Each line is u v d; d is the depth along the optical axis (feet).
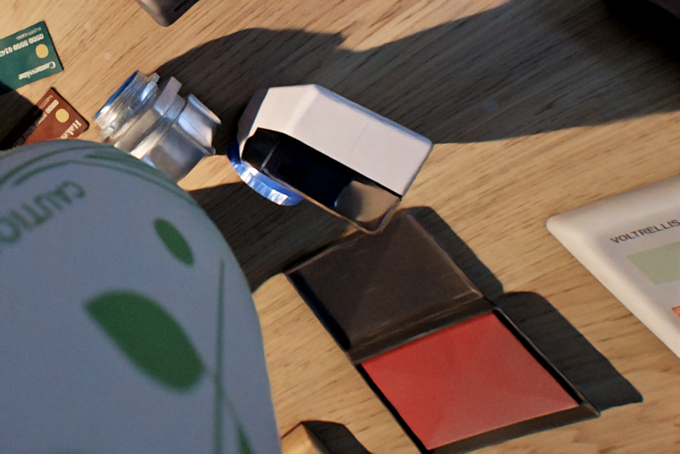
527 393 0.921
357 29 0.977
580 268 0.928
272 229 1.041
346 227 1.007
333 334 1.015
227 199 1.060
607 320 0.927
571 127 0.915
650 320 0.887
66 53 1.130
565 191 0.923
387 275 0.987
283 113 0.739
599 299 0.927
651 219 0.851
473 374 0.936
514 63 0.925
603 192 0.913
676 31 0.850
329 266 1.011
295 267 1.012
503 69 0.929
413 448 1.011
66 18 1.124
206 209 1.073
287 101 0.753
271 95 0.855
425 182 0.968
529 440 0.967
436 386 0.951
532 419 0.932
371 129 0.670
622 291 0.885
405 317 0.983
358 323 1.006
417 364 0.955
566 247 0.921
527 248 0.942
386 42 0.967
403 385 0.963
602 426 0.943
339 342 1.013
